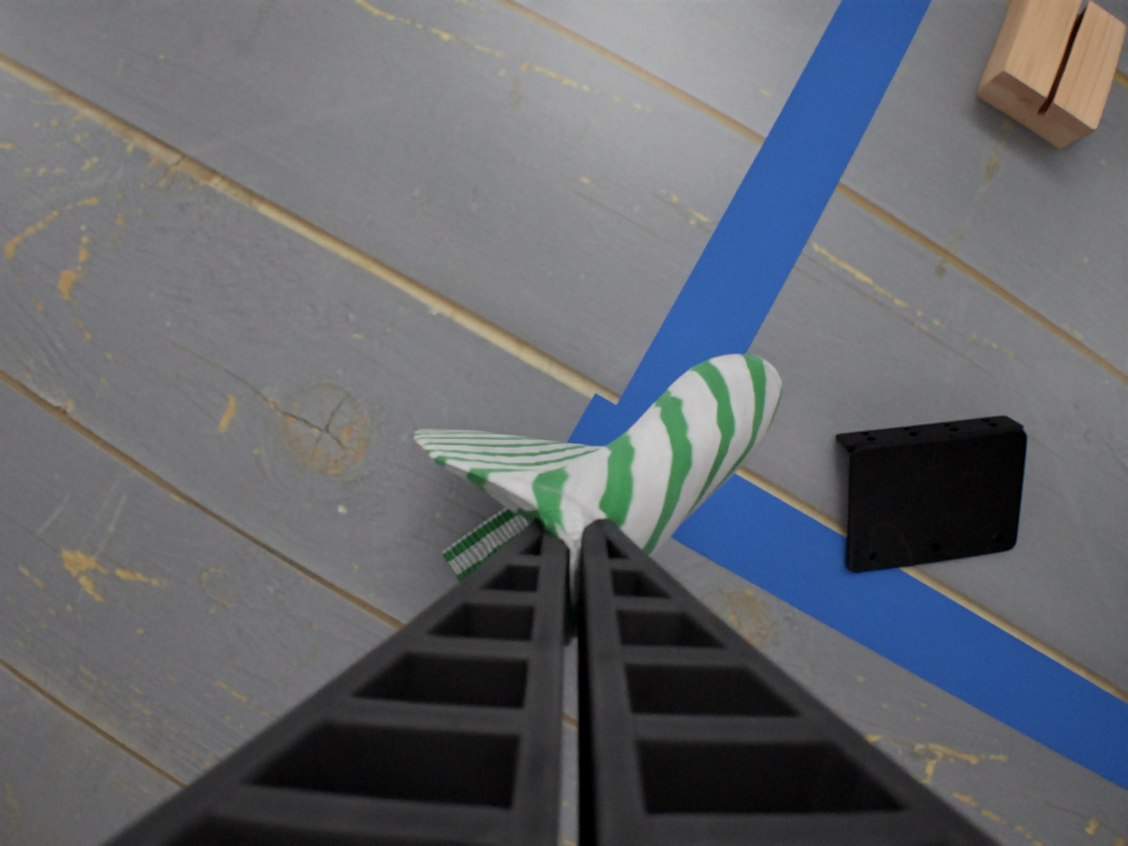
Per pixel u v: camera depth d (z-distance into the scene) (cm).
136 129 34.3
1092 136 33.8
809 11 34.0
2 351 34.4
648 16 34.0
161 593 34.3
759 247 34.0
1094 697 33.8
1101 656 33.8
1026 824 33.9
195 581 34.3
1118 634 33.8
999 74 31.3
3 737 34.4
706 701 6.5
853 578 33.9
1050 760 33.8
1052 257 33.8
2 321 34.4
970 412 33.9
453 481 34.2
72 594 34.4
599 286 34.1
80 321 34.3
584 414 34.1
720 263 34.0
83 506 34.3
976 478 32.5
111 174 34.3
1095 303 33.8
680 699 6.5
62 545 34.4
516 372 34.1
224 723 34.3
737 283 34.0
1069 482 33.8
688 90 34.0
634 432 13.8
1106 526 33.8
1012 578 33.9
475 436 26.6
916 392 33.9
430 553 34.2
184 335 34.3
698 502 13.9
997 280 33.9
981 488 32.6
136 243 34.3
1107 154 33.8
